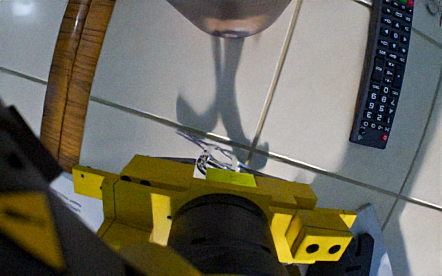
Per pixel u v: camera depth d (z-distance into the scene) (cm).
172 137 25.4
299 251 10.9
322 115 23.7
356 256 24.2
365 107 21.5
